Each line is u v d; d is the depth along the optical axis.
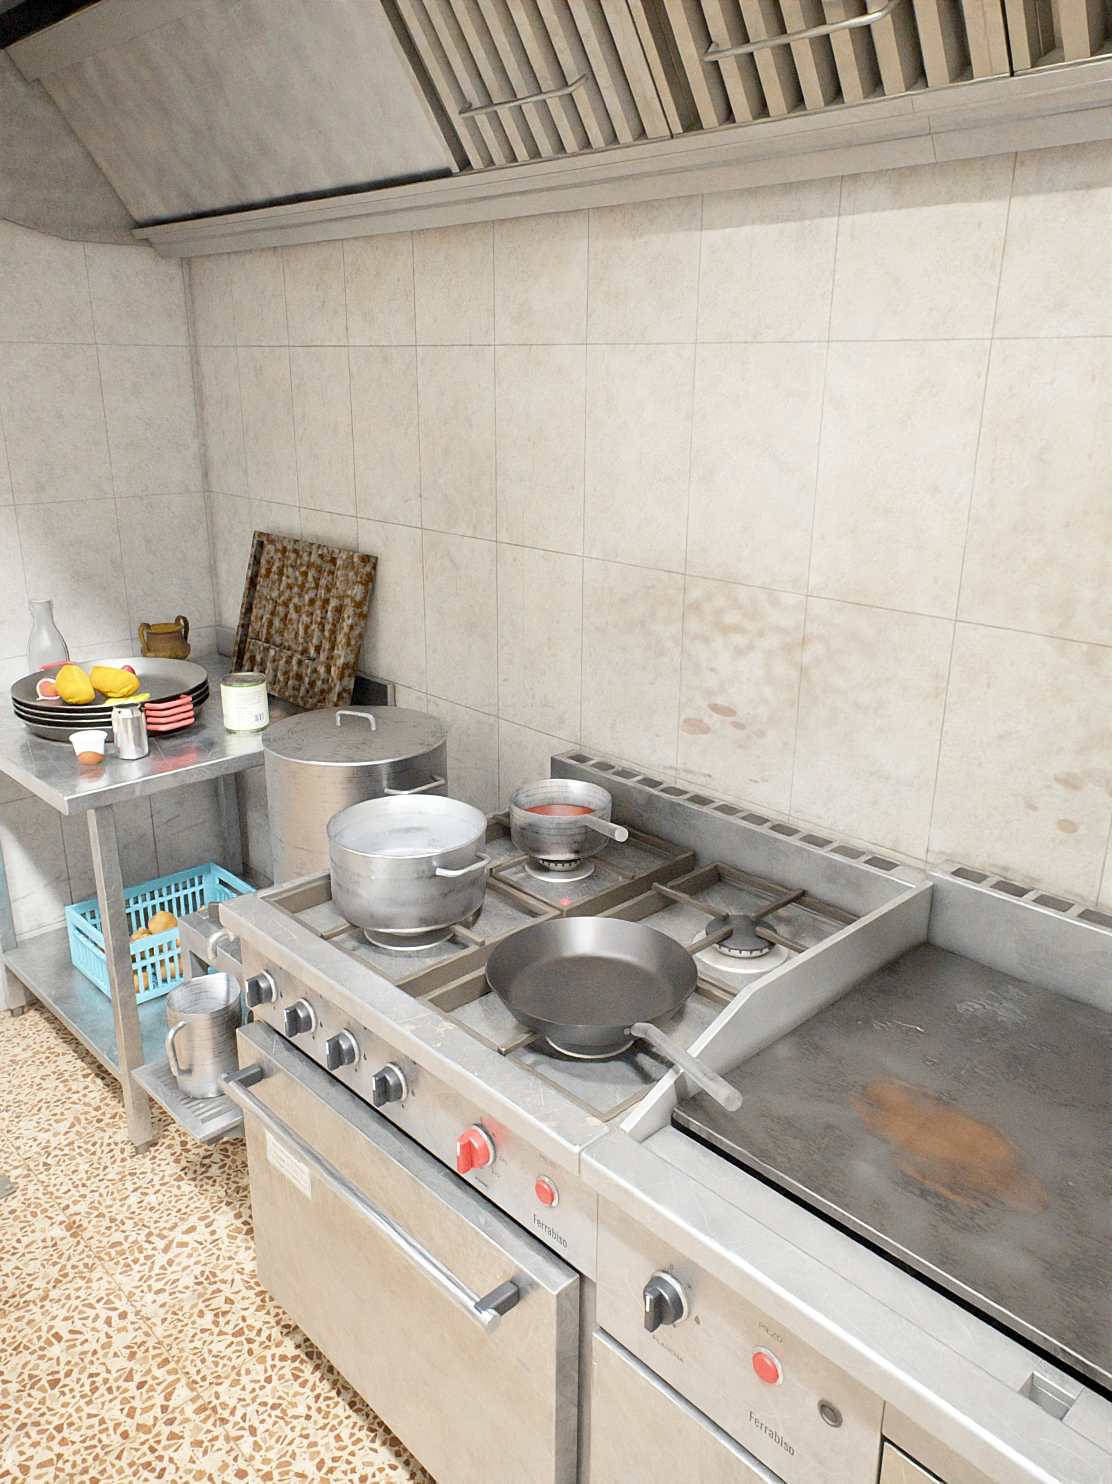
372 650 2.706
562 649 2.216
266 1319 2.086
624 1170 1.179
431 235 2.236
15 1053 2.875
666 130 1.599
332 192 2.223
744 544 1.843
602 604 2.109
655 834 2.040
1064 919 1.512
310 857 2.143
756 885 1.869
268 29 1.991
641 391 1.932
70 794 2.186
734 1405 1.160
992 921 1.589
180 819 3.297
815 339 1.672
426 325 2.305
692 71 1.507
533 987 1.512
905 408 1.593
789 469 1.751
